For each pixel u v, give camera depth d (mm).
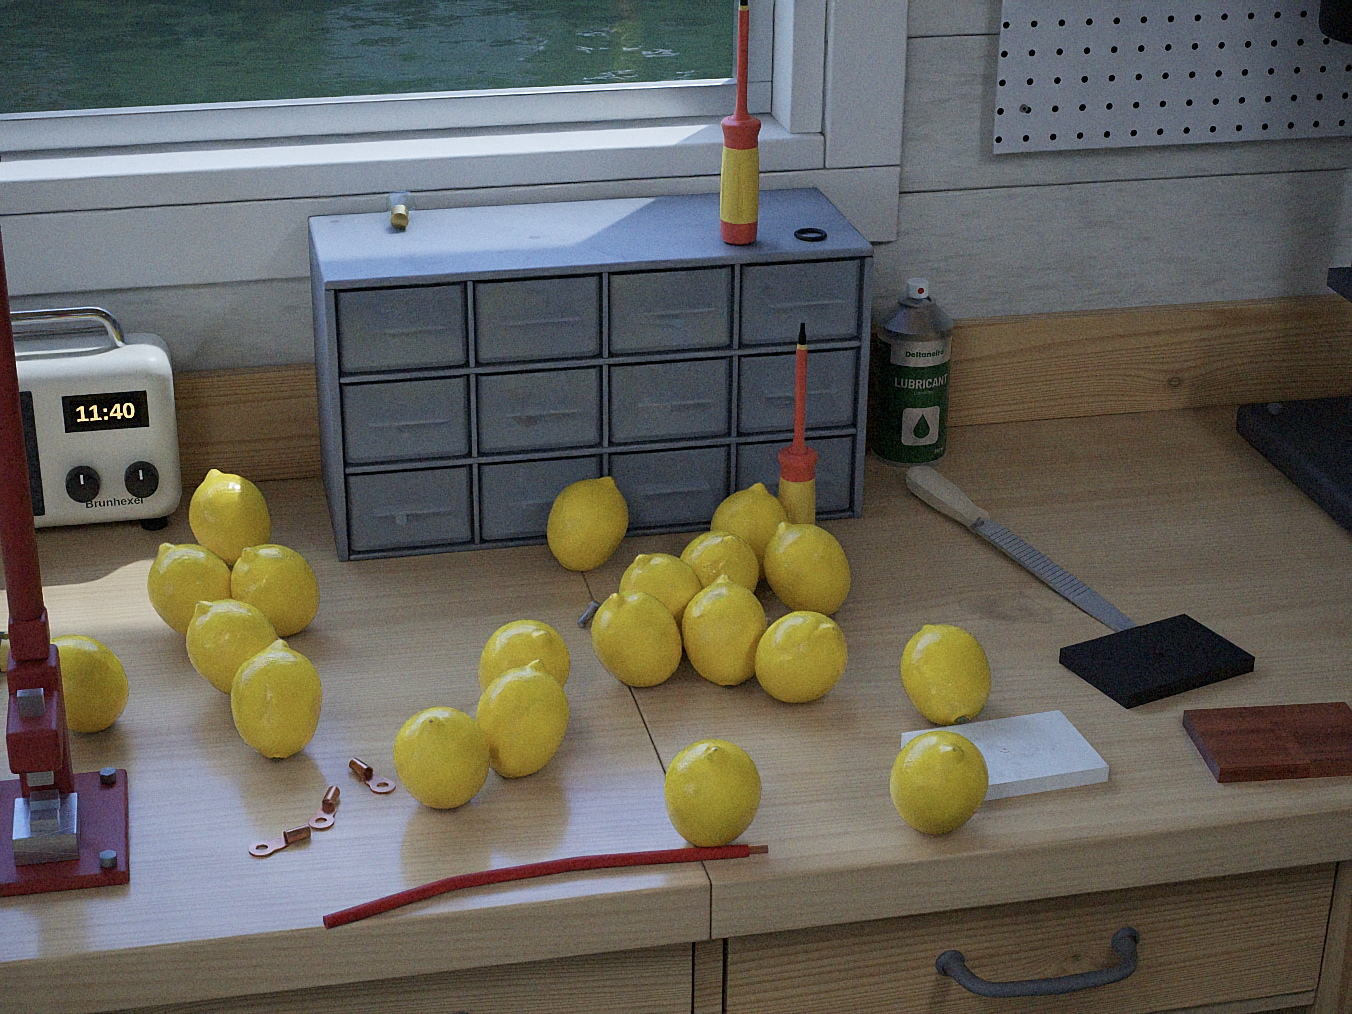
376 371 1828
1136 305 2166
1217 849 1550
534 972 1519
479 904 1447
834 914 1502
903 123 2041
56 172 1899
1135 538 1939
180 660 1729
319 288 1839
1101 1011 1639
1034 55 2015
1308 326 2190
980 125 2057
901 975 1586
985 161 2073
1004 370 2139
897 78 2010
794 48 1991
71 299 1944
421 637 1767
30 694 1438
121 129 1952
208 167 1915
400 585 1846
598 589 1843
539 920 1454
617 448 1893
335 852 1498
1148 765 1606
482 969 1509
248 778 1579
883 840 1518
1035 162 2084
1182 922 1622
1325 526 1964
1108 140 2064
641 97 2040
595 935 1468
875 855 1502
